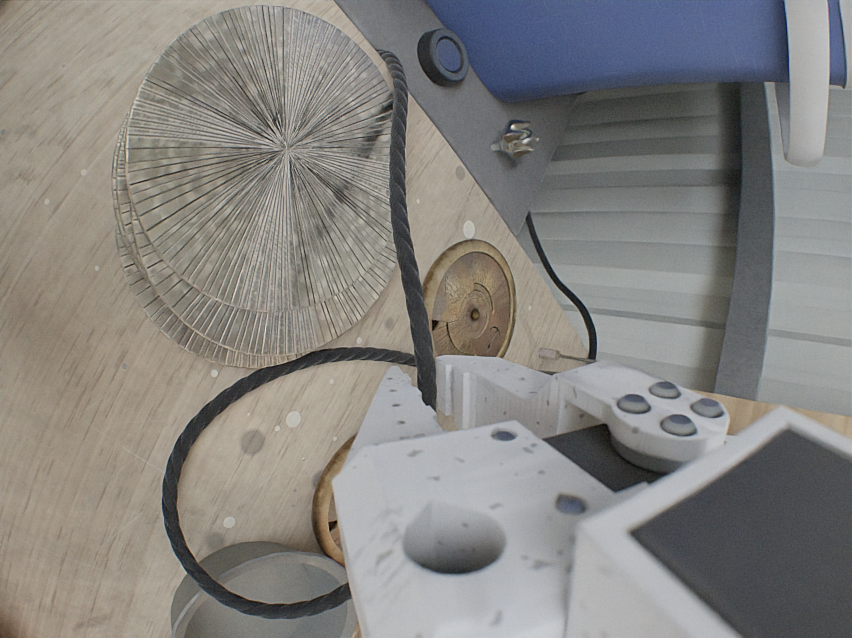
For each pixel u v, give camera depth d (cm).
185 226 10.9
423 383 12.4
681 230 46.0
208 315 12.0
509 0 22.7
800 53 14.2
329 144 13.9
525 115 34.8
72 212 9.9
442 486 5.8
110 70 9.8
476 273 22.3
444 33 25.7
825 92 14.9
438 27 26.7
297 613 11.3
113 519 11.2
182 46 9.8
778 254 36.8
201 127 10.8
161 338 12.4
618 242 50.8
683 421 6.1
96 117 9.9
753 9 14.8
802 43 13.6
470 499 5.5
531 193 36.3
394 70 16.2
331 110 13.8
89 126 9.8
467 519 5.3
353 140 14.6
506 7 23.3
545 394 9.0
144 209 10.0
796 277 34.4
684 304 42.8
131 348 11.7
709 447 5.9
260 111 12.0
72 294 10.2
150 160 9.9
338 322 15.4
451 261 20.7
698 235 44.2
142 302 11.3
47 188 9.2
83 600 9.9
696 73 20.9
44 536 9.2
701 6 16.6
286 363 15.3
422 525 5.4
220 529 14.1
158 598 12.1
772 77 18.0
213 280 11.7
